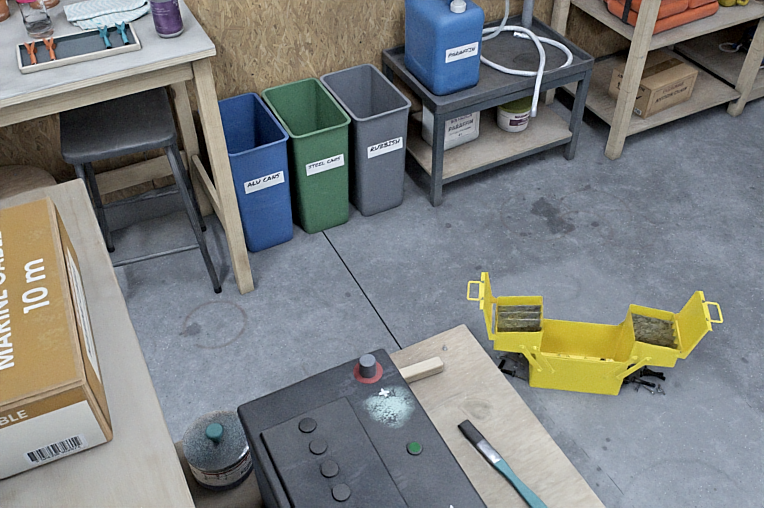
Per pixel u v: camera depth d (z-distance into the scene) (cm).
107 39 174.7
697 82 305.7
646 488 186.8
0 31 181.9
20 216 48.4
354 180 257.5
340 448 71.6
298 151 230.1
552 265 244.8
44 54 172.5
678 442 196.2
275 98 248.5
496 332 195.6
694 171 280.4
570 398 206.6
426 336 223.4
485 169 267.5
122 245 254.2
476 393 100.4
